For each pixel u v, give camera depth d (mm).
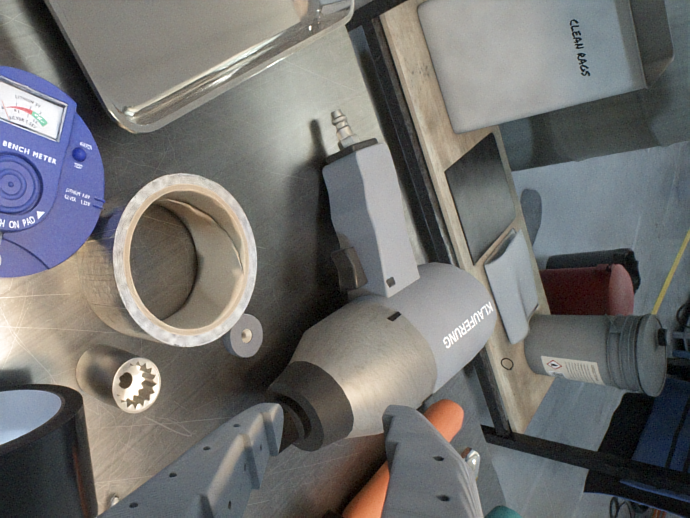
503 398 1911
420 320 319
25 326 252
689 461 1658
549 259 2638
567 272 2277
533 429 2471
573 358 1855
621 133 1866
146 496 85
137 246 290
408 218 448
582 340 1835
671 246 4012
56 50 267
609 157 3260
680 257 4152
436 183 1691
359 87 415
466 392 493
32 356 253
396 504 72
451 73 1662
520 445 1894
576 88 1428
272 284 350
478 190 1839
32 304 255
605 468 1676
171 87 296
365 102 419
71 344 265
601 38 1335
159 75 292
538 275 2106
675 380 1941
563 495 2641
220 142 329
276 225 355
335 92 398
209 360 317
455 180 1748
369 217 347
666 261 3914
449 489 73
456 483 74
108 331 278
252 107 346
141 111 281
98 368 243
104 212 256
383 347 297
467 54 1598
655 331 1776
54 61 266
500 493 524
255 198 344
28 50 259
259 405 112
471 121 1688
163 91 293
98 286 247
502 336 1903
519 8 1438
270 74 357
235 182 335
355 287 339
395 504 72
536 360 1971
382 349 295
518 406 1955
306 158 375
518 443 1896
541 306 2111
